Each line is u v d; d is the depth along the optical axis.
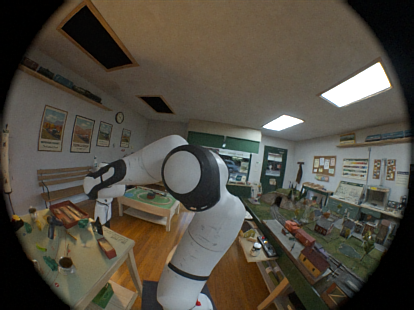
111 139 2.709
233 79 1.561
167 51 1.091
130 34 0.732
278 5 0.326
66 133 1.283
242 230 0.870
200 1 0.445
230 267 1.131
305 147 3.816
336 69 0.622
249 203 1.595
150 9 0.476
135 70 1.438
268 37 0.703
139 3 0.375
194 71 1.492
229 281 0.882
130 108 3.299
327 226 0.616
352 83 0.603
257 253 0.593
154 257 1.132
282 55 0.864
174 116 3.926
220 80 1.645
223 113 3.077
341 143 2.031
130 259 0.492
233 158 4.339
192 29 0.769
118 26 0.567
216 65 1.311
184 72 1.531
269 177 4.492
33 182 0.507
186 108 3.063
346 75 0.582
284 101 1.798
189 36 0.863
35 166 0.588
